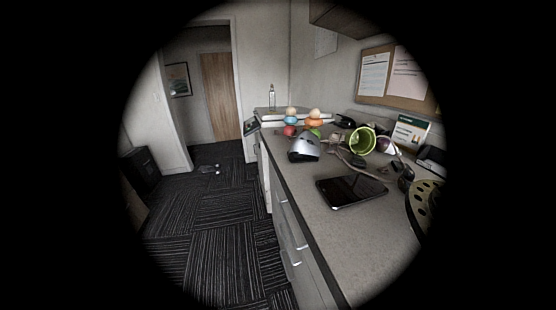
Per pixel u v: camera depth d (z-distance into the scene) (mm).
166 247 775
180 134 1557
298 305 515
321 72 933
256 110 946
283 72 1538
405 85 384
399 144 425
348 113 735
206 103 2444
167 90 1234
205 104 2444
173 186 1457
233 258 795
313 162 327
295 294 547
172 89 2058
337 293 97
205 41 1851
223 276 675
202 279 634
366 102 599
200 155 2290
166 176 1644
